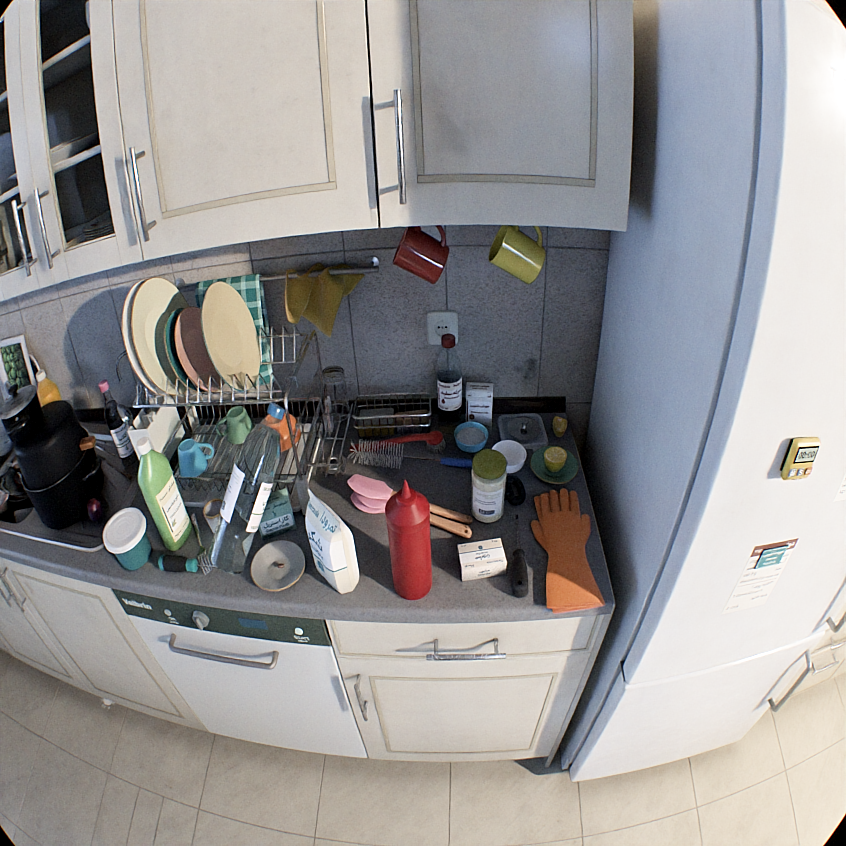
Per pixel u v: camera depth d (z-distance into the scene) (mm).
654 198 788
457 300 1240
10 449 1363
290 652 1069
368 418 1263
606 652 1097
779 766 1184
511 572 979
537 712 1185
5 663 1588
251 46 654
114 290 1241
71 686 1592
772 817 1041
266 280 1175
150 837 1176
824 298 468
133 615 1075
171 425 1233
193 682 1231
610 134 710
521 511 1102
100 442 1388
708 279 619
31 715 1426
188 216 813
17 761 1230
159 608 1036
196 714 1368
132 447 1274
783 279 467
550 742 1303
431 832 1293
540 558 999
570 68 659
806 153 380
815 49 307
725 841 1050
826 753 1127
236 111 715
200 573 997
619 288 1038
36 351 1354
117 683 1355
